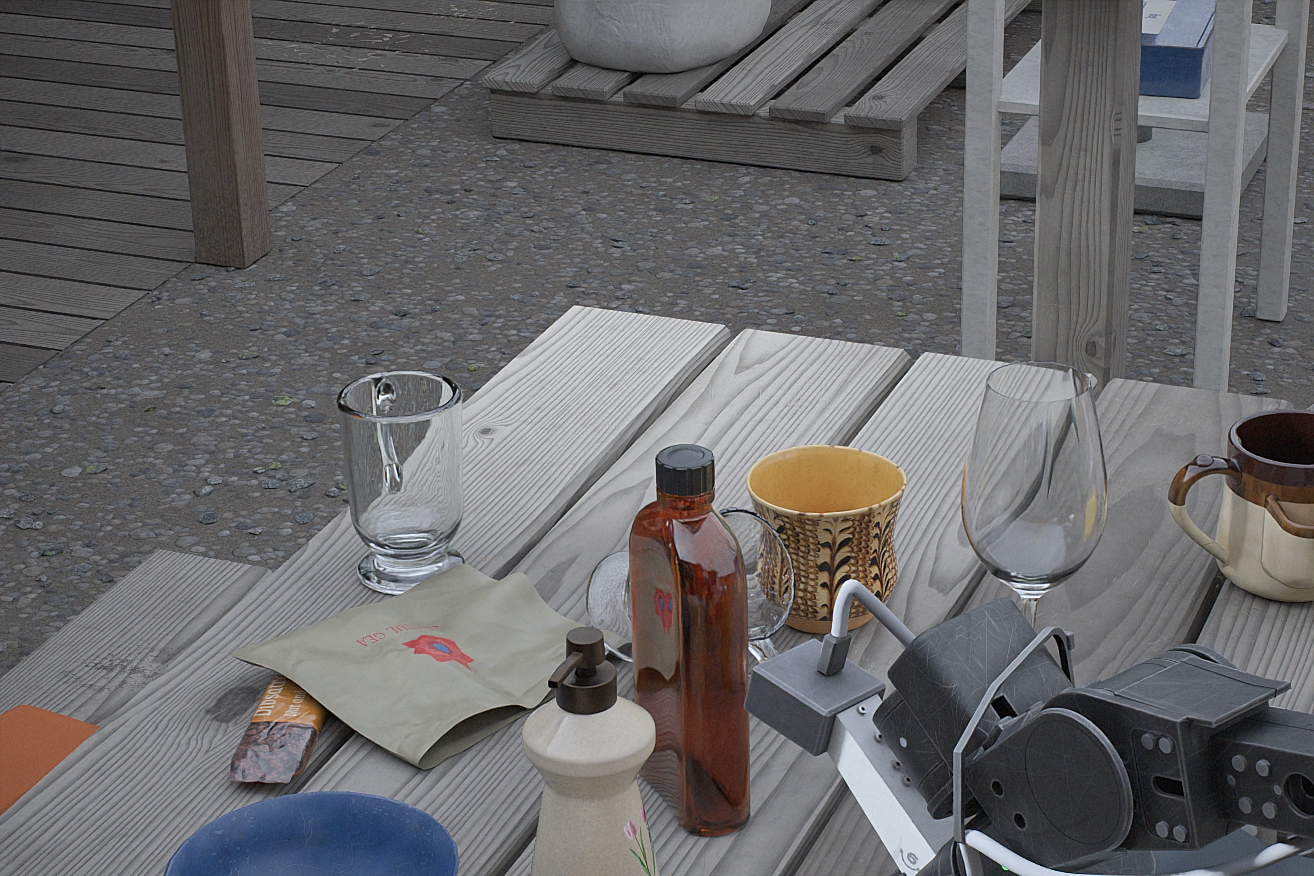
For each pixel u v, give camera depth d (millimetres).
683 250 4443
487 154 4891
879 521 1716
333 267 4414
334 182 4778
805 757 1622
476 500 1941
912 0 5267
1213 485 1933
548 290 4302
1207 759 1004
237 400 3952
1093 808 1025
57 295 4327
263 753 1611
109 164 4885
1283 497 1740
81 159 4916
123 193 4754
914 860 1155
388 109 5125
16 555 3530
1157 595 1790
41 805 1595
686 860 1528
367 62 5393
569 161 4847
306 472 3731
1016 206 4587
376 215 4625
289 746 1618
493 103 4936
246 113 4344
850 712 1166
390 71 5338
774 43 5038
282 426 3868
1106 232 3025
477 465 1993
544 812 1430
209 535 3568
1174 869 1164
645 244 4472
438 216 4613
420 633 1739
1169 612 1769
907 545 1863
